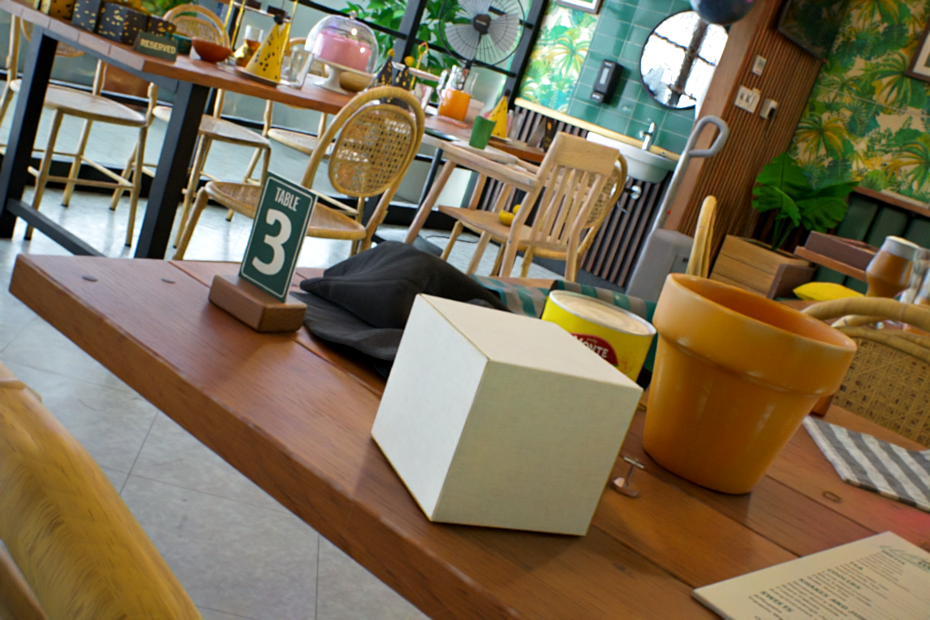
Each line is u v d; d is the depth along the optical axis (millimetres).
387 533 500
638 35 5615
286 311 726
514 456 517
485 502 521
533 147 4181
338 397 643
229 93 7924
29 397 239
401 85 3300
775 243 4946
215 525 1920
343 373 691
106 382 2383
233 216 4576
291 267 721
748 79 4417
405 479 545
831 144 5006
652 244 3541
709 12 4043
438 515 512
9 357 2335
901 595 619
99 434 2118
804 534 682
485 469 513
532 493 531
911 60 4756
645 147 5485
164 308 698
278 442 548
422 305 567
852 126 4945
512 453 516
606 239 5744
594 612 479
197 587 1704
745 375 662
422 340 558
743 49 4281
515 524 534
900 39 4809
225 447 572
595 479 545
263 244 739
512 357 509
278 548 1916
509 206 6139
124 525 219
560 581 498
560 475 534
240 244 4115
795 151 5114
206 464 2150
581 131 5856
